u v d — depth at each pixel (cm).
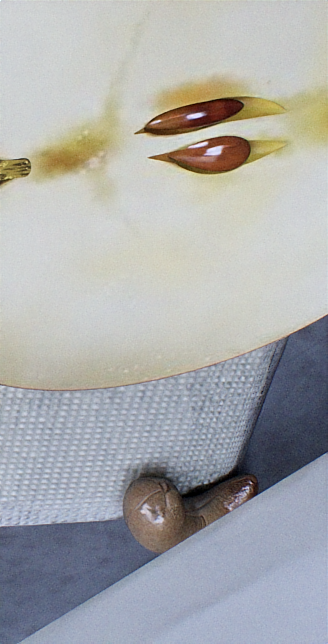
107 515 23.3
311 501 5.1
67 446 21.7
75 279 14.3
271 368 21.6
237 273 14.7
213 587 5.2
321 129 13.5
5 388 20.5
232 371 21.3
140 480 22.2
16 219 13.6
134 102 12.9
